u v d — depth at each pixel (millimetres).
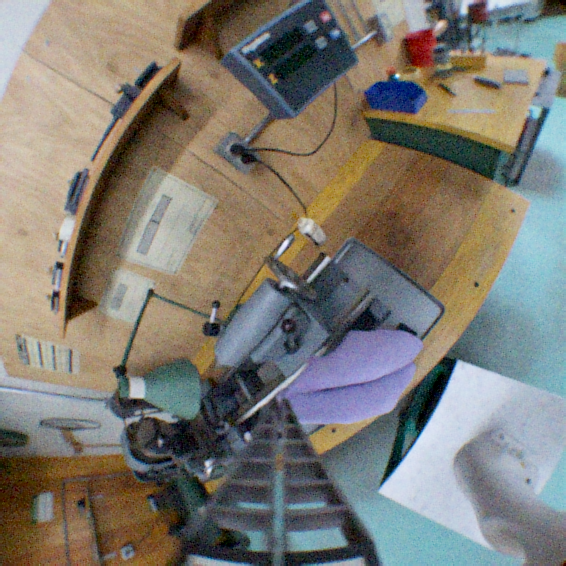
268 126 445
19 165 147
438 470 246
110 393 732
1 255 192
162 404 282
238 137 393
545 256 480
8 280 227
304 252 662
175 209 469
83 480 752
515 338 556
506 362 559
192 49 214
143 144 319
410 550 368
